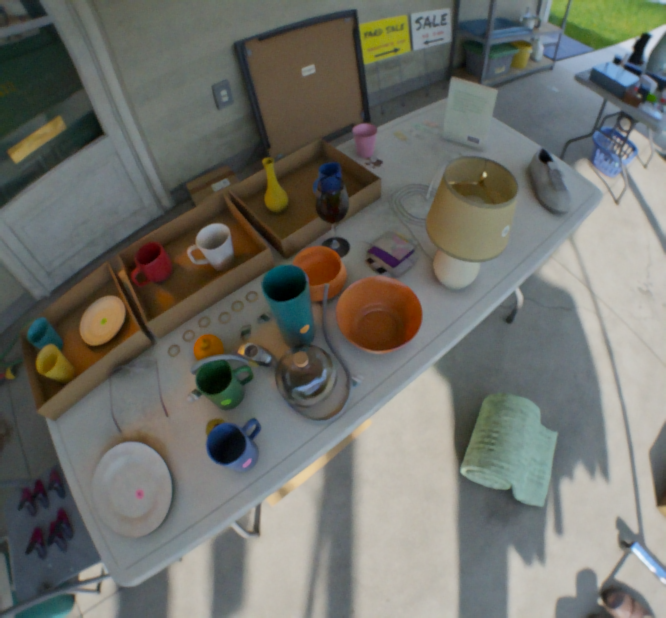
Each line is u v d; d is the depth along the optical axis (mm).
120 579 606
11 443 1455
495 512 1302
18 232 1546
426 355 858
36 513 902
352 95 2387
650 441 1363
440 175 1174
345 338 888
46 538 864
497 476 1202
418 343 874
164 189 2109
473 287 948
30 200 1492
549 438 1410
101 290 987
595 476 1325
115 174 1791
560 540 1209
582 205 1102
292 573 1223
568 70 3325
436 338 879
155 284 986
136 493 698
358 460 1442
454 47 2679
